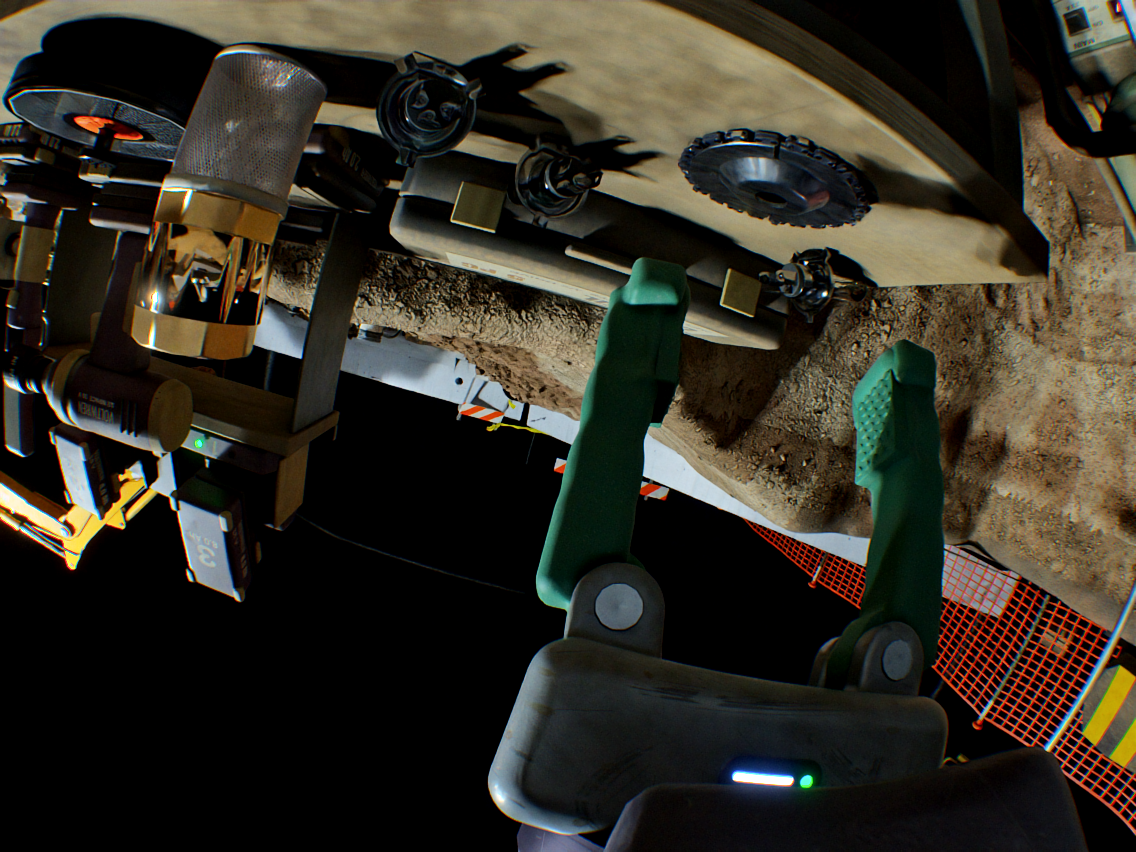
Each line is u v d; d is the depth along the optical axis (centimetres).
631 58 13.0
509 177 27.3
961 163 11.9
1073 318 92.8
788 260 29.9
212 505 36.8
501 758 5.7
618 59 13.3
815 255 25.3
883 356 11.8
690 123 16.4
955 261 17.6
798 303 27.7
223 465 41.6
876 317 102.6
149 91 12.8
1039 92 50.6
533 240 28.3
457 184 26.9
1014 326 104.1
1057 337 100.2
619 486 9.6
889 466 10.5
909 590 8.0
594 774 5.4
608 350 11.8
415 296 62.6
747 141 15.6
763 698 6.0
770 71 11.2
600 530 9.1
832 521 125.1
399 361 639.7
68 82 9.1
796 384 108.7
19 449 27.9
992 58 12.6
